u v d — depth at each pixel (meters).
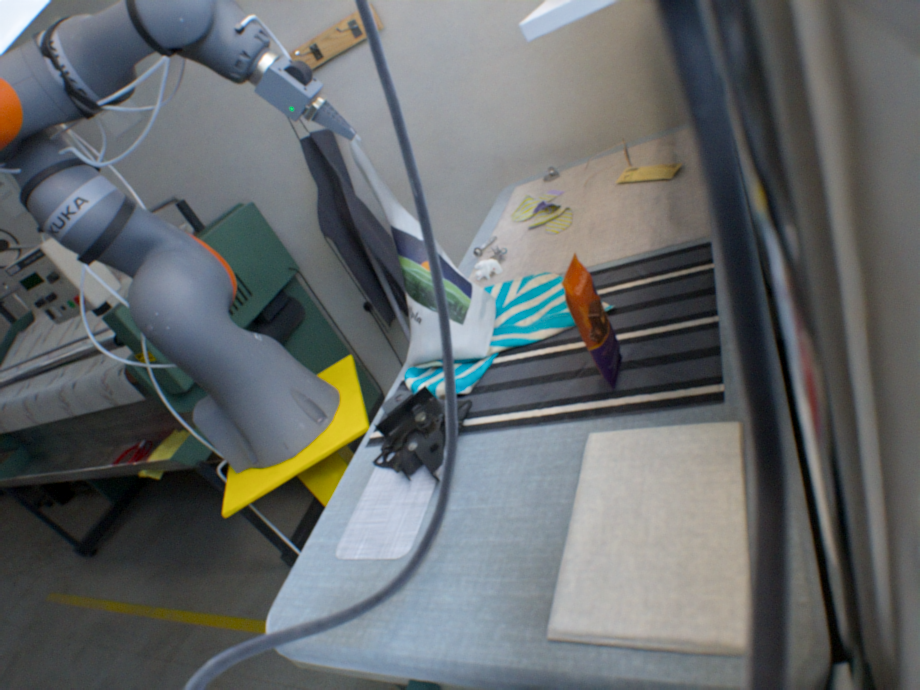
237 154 2.138
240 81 0.879
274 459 1.105
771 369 0.230
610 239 1.193
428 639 0.629
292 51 1.798
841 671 0.473
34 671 2.402
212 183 2.264
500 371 0.988
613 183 1.427
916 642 0.277
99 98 0.842
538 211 1.446
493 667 0.571
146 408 2.163
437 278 0.720
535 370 0.943
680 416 0.722
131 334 1.658
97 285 1.567
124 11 0.757
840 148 0.217
